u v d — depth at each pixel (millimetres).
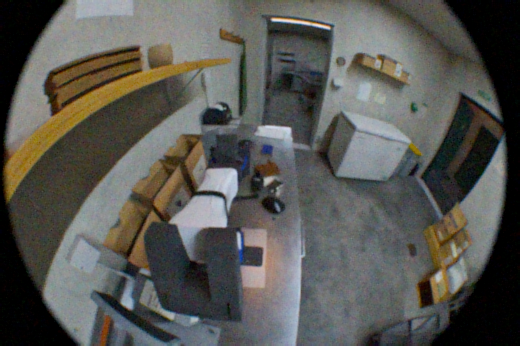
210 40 741
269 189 692
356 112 1915
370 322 556
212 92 980
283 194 670
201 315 95
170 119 581
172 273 101
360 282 912
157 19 295
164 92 499
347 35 1213
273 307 319
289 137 1062
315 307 816
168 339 104
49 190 102
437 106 1254
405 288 674
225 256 107
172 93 553
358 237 1293
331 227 1427
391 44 1048
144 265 253
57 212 118
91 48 133
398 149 1478
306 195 1779
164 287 97
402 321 372
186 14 425
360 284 896
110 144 296
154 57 266
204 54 727
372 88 1600
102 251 237
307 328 673
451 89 780
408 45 916
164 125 547
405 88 1387
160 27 331
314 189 1852
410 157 1705
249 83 1926
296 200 644
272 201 596
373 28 1005
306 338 598
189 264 152
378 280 870
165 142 573
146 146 459
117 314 95
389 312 552
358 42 1230
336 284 952
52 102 63
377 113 1824
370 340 397
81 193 200
